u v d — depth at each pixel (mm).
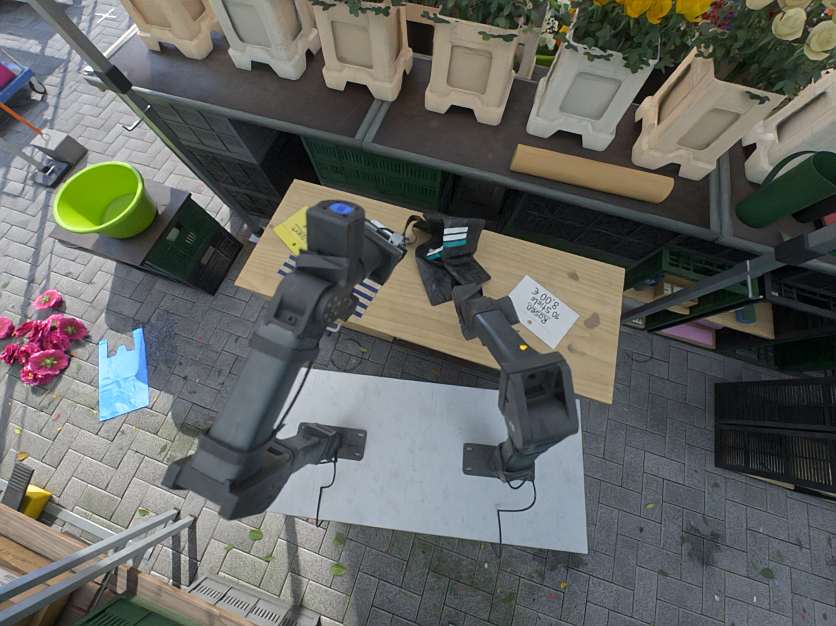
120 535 1084
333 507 662
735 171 931
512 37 747
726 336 1557
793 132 842
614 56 730
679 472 1410
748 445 1302
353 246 334
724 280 882
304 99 1032
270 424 303
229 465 271
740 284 1183
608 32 665
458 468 688
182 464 275
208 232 1547
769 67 676
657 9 589
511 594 1253
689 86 798
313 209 308
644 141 901
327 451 577
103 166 1231
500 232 1440
